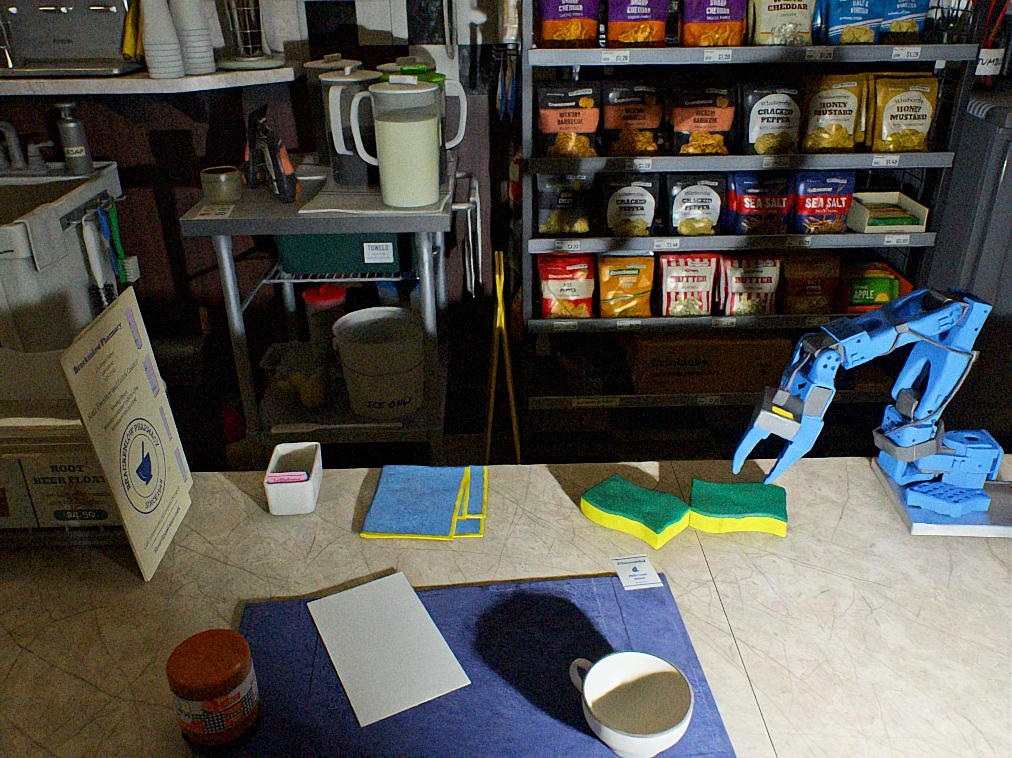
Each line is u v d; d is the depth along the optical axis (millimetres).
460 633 810
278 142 1958
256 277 2733
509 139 2557
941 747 695
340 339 2149
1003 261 2136
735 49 1918
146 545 888
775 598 855
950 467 959
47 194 2379
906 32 2052
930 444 932
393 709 728
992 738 703
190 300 2762
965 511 948
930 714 725
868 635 808
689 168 2037
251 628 819
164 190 2597
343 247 2246
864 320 897
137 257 2691
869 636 807
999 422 2351
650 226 2152
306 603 849
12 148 2361
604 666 718
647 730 700
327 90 1984
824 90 2093
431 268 1998
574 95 2017
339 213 1900
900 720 720
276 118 2510
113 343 868
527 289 2179
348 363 2183
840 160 2039
